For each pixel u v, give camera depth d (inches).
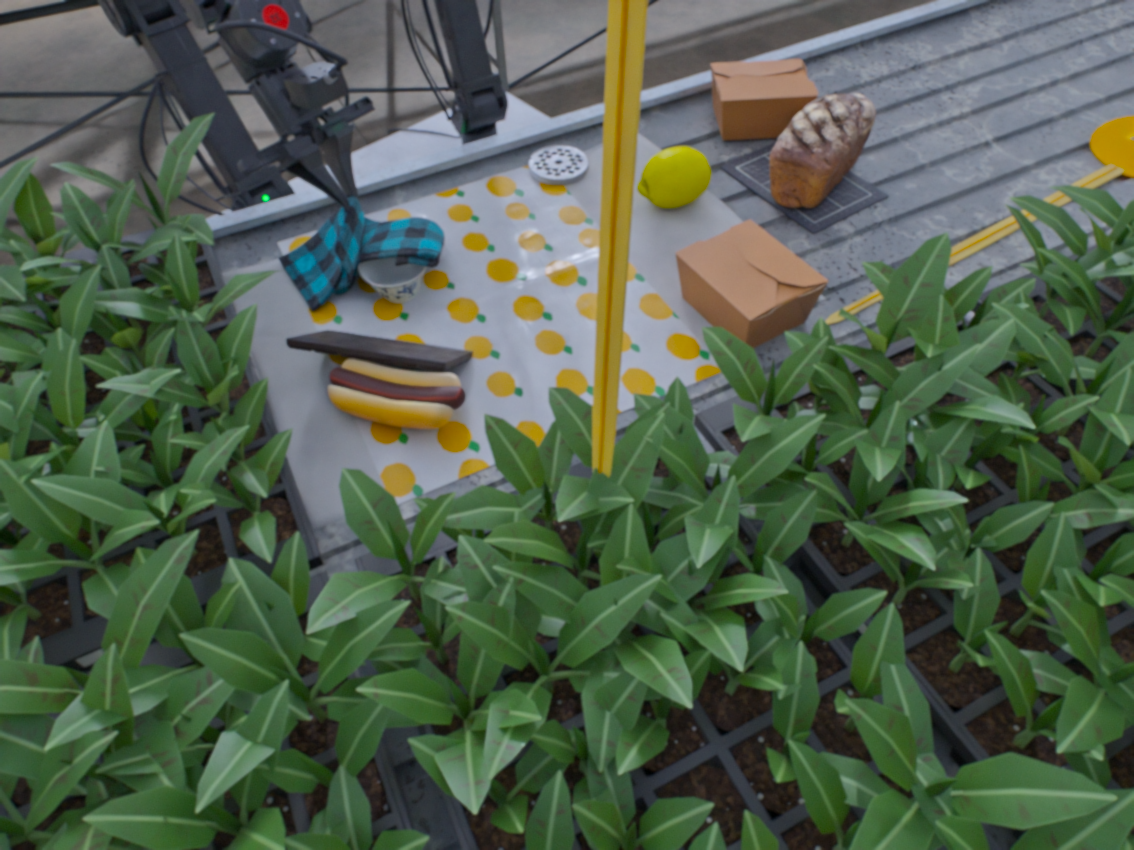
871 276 29.63
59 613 25.55
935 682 23.27
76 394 26.65
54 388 26.75
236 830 19.82
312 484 31.11
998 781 18.84
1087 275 29.28
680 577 22.43
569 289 37.69
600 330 19.66
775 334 35.08
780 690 20.78
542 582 21.85
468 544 22.83
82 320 29.67
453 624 22.15
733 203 42.02
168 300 31.35
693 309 36.64
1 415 26.58
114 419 27.02
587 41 110.07
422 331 36.17
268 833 18.18
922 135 45.35
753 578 21.96
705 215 40.99
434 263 36.25
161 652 24.46
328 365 35.12
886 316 28.50
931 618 24.53
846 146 38.38
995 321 27.76
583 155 44.08
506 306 37.08
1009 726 22.44
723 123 44.06
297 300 37.87
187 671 22.19
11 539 25.83
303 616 25.21
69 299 29.83
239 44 31.04
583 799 20.09
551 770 20.44
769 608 23.03
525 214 41.43
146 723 20.73
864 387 27.99
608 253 17.83
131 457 27.29
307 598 23.51
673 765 21.90
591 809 18.75
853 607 22.15
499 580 22.36
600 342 19.94
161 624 22.44
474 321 36.53
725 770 21.90
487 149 43.79
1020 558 25.69
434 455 31.76
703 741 22.43
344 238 34.44
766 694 23.21
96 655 24.76
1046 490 23.86
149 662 24.27
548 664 21.74
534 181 43.29
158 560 21.48
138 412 28.14
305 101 31.05
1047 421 26.53
